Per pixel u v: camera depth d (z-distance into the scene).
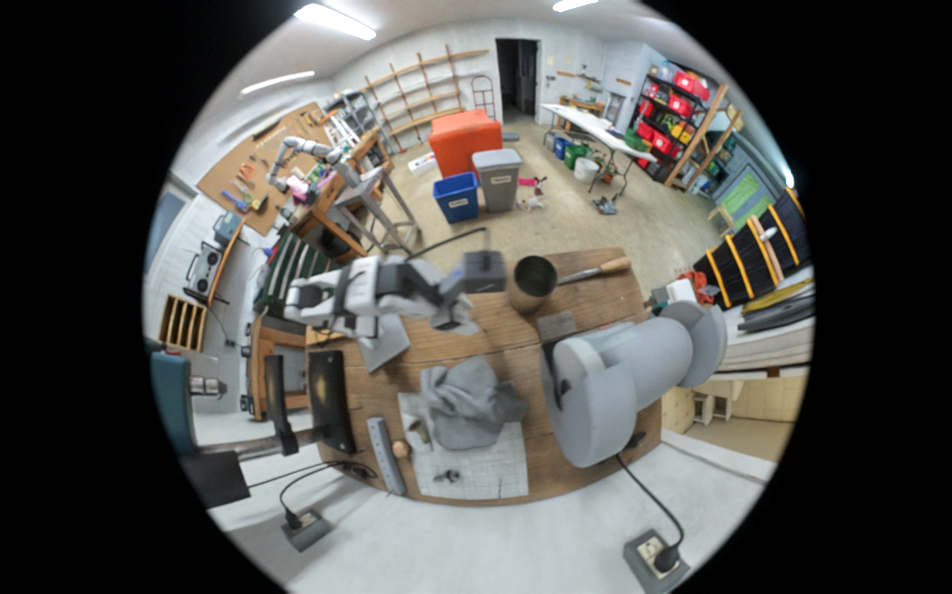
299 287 0.131
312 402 0.312
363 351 0.360
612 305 0.315
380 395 0.332
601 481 0.198
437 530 0.149
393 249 1.561
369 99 1.178
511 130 2.222
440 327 0.202
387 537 0.100
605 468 0.202
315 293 0.138
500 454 0.262
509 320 0.343
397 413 0.315
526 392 0.297
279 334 0.658
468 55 0.804
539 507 0.194
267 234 0.644
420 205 1.710
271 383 0.165
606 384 0.101
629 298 0.310
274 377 0.167
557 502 0.192
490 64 1.002
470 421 0.291
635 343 0.144
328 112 0.804
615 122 1.356
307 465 0.226
